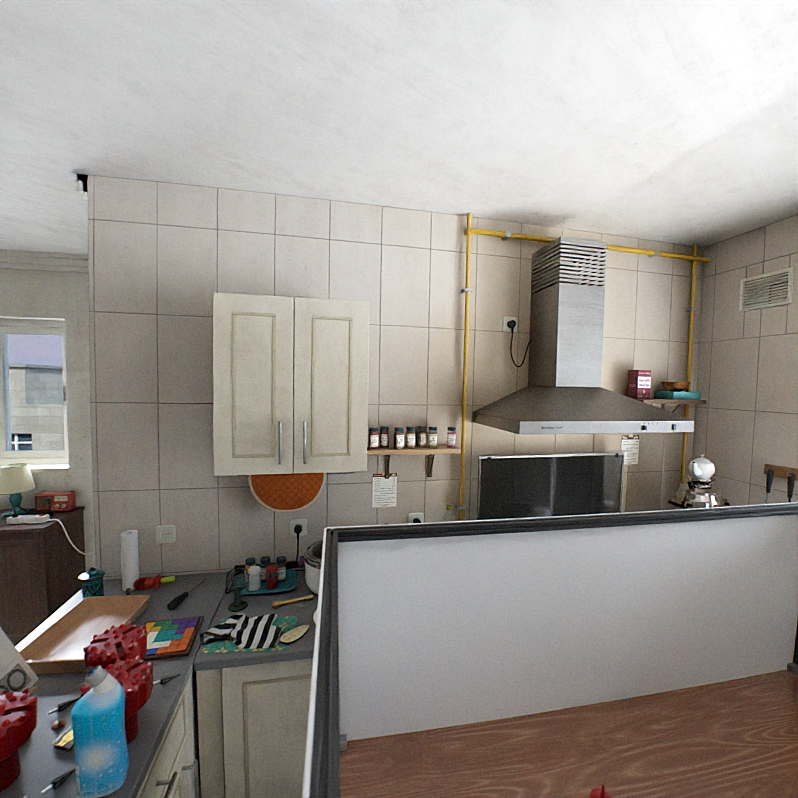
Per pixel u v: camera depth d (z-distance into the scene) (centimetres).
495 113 116.3
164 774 94.6
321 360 145.8
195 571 171.6
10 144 132.8
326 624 59.8
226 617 139.8
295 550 180.5
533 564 111.1
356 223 178.0
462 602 107.9
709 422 217.1
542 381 187.4
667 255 210.3
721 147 128.4
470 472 197.4
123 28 88.1
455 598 107.4
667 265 216.0
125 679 88.9
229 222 166.4
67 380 263.5
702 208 173.2
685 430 166.0
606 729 108.6
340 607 101.8
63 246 239.0
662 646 121.1
